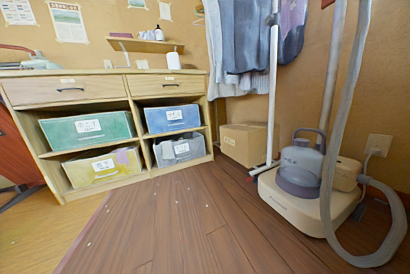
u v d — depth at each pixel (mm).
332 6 478
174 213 517
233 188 638
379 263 269
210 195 604
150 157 892
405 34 341
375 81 419
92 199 670
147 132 938
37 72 488
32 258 377
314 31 555
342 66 493
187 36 1158
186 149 879
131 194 680
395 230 280
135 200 626
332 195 379
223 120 1489
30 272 337
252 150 650
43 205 656
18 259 376
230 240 385
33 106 516
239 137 691
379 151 423
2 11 664
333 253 316
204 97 890
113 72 602
